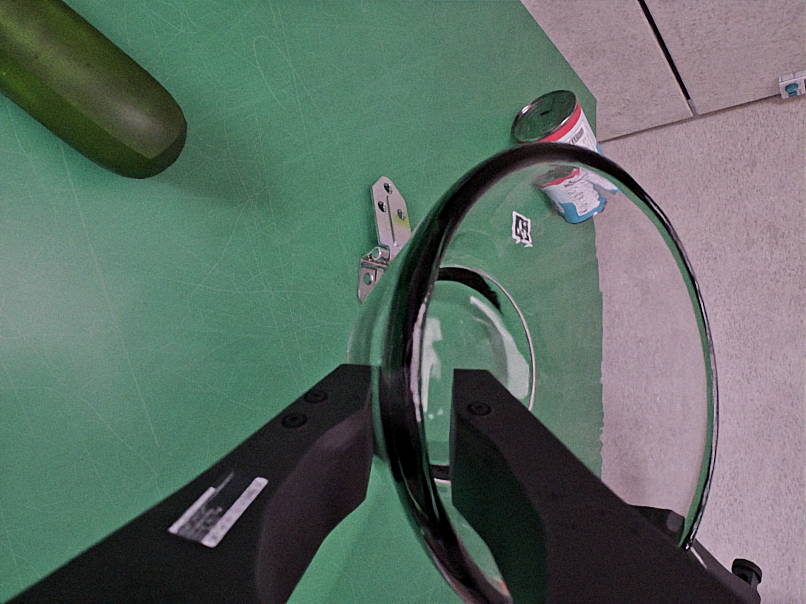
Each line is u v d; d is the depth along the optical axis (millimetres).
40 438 205
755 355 981
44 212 212
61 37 180
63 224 217
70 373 215
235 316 277
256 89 297
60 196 217
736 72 952
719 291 1047
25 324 204
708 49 898
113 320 230
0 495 194
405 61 408
